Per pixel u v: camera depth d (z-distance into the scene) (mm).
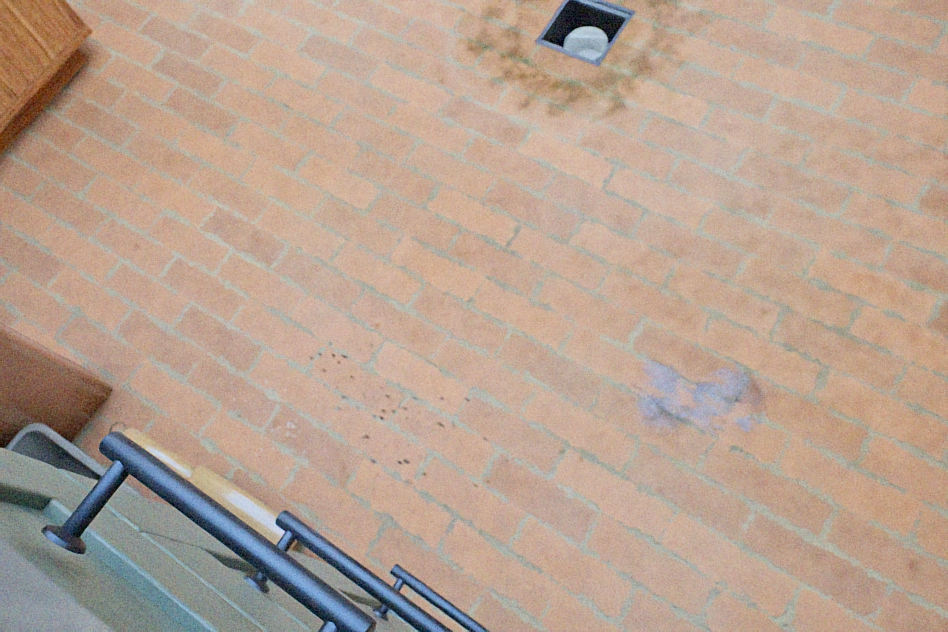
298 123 1312
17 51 1318
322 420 1088
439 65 1312
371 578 452
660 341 1053
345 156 1268
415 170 1234
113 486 315
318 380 1114
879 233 1064
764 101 1177
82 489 420
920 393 972
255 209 1255
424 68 1315
